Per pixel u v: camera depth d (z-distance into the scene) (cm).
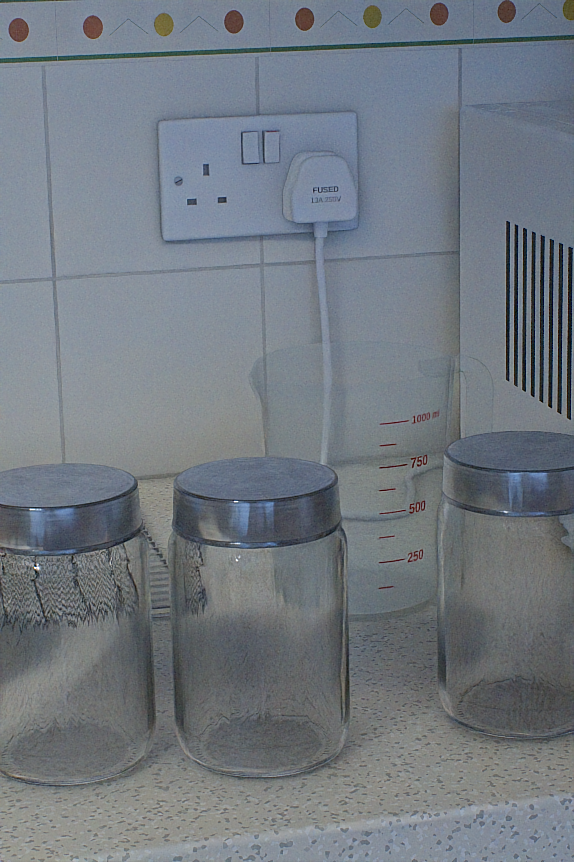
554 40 153.5
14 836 95.8
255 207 150.1
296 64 149.3
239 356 153.4
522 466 102.1
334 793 99.5
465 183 146.0
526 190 134.3
